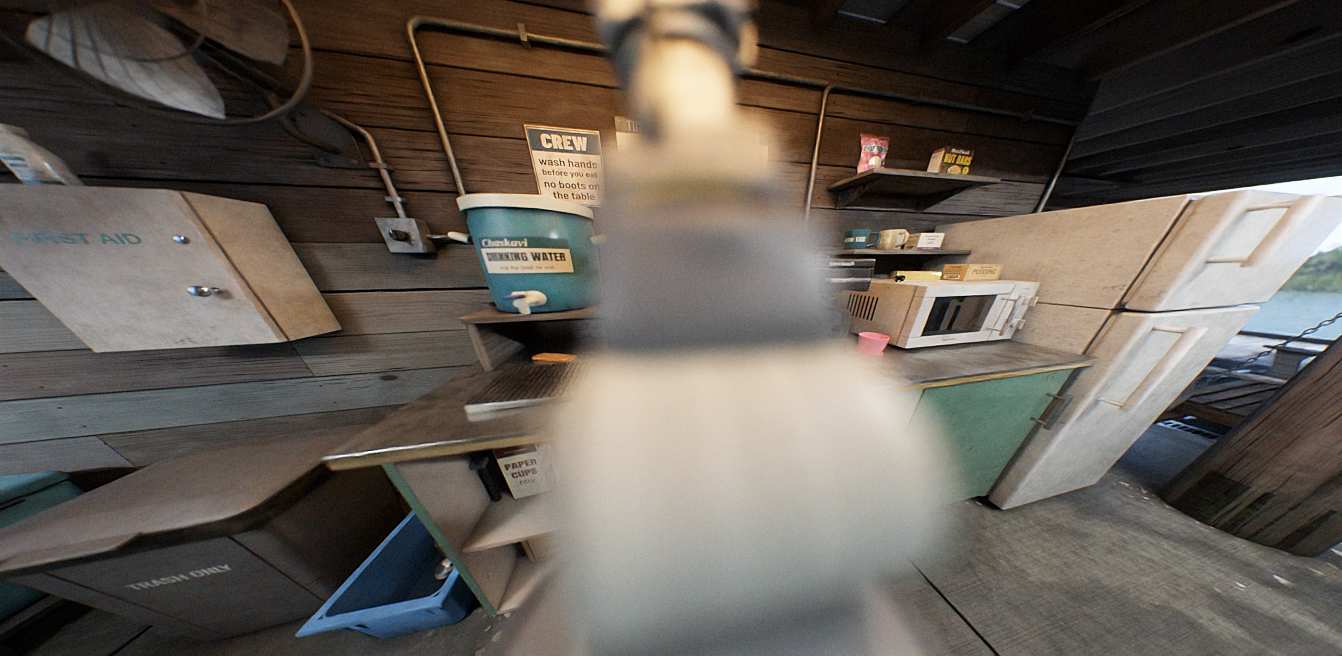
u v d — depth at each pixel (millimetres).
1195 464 974
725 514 52
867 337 805
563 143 734
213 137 598
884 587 188
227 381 791
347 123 615
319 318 744
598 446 54
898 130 926
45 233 507
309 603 686
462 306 848
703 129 95
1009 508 1005
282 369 810
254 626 672
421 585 774
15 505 676
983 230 938
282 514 589
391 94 631
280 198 660
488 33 615
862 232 906
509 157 725
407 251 719
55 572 487
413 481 466
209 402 803
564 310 644
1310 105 1268
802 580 56
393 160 677
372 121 642
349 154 650
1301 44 824
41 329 661
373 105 631
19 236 502
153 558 523
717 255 76
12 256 510
